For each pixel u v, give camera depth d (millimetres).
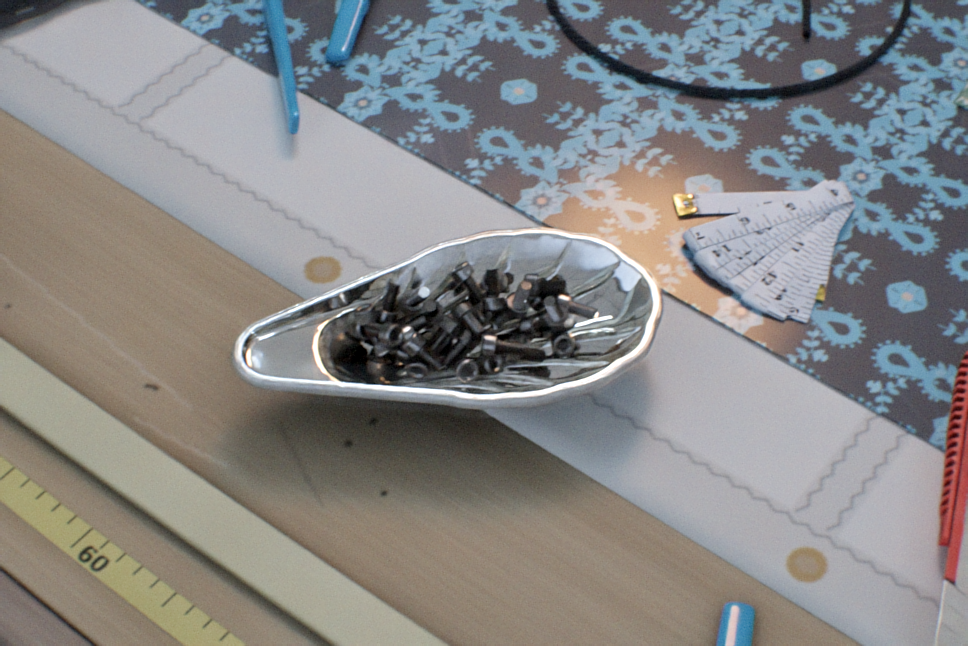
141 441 717
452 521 699
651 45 897
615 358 721
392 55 889
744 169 835
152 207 818
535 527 697
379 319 731
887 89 876
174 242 802
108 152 843
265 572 674
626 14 914
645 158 839
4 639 660
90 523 696
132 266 792
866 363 753
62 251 798
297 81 875
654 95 870
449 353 718
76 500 703
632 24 908
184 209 816
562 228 807
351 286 736
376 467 717
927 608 671
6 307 774
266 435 727
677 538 694
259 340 722
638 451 723
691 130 853
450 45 895
